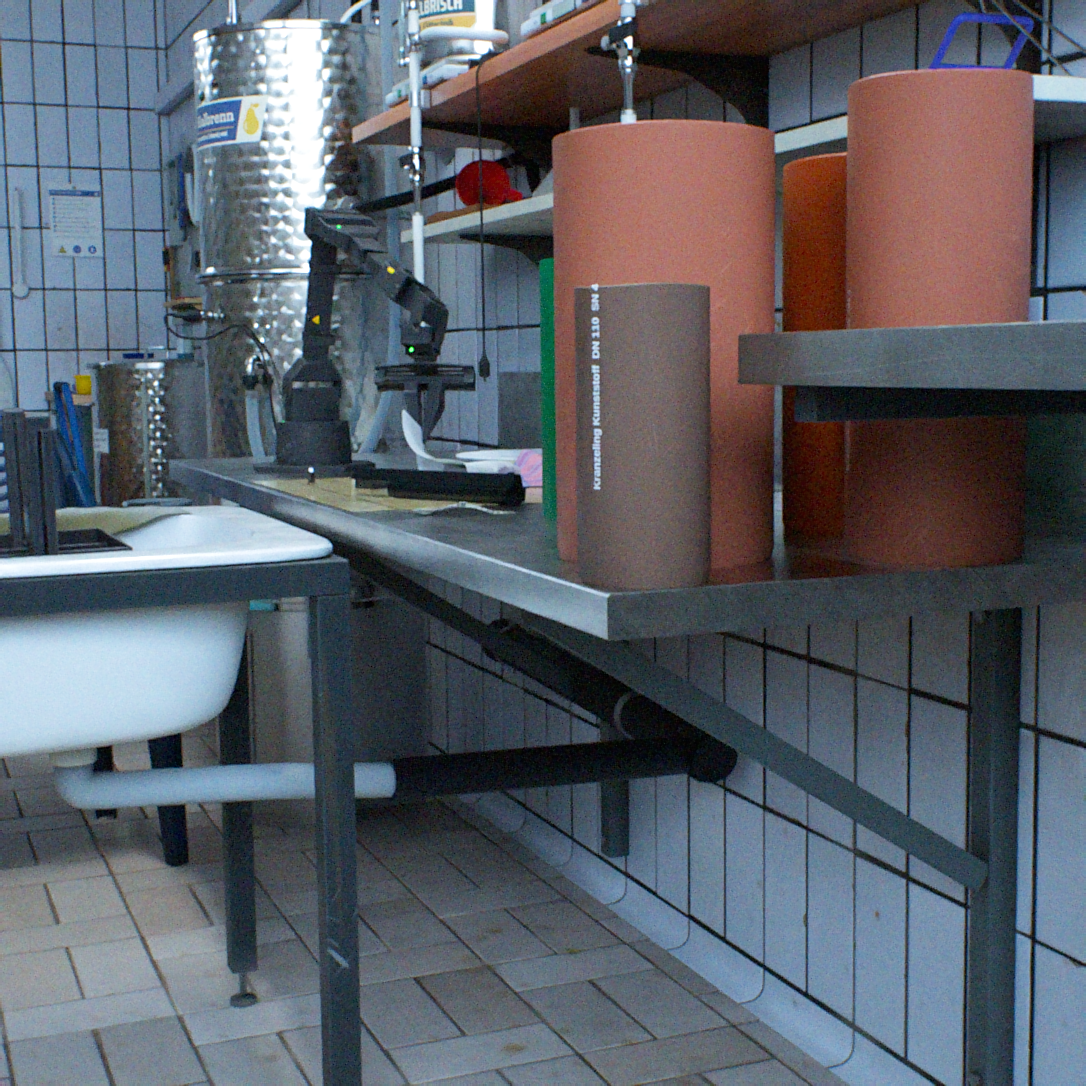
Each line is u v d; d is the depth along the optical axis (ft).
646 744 8.043
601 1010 8.181
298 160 10.955
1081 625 5.952
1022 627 6.259
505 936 9.247
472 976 8.654
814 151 6.120
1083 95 5.012
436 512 6.419
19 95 22.024
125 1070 7.565
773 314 4.824
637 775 8.014
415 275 9.241
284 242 11.014
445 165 12.142
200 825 11.558
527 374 10.700
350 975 6.417
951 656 6.686
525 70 8.015
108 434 18.240
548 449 6.164
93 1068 7.592
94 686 6.204
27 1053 7.771
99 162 22.494
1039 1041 6.300
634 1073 7.456
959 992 6.760
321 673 6.256
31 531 6.340
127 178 22.646
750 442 4.723
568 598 4.443
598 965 8.787
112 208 22.609
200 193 11.443
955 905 6.755
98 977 8.718
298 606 11.266
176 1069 7.568
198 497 18.399
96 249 22.531
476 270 11.643
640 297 4.195
